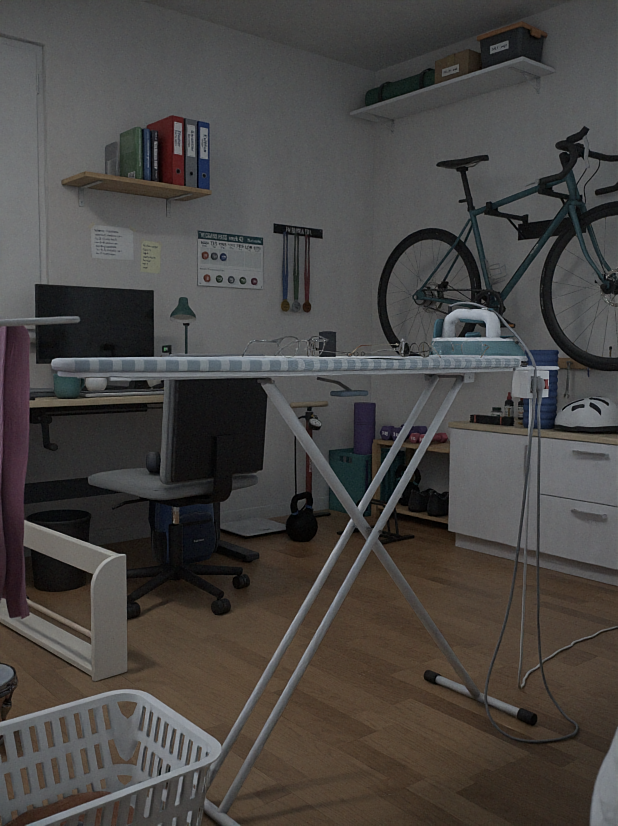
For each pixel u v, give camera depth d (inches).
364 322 187.18
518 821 62.58
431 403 175.56
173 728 60.63
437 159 171.29
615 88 139.95
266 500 172.46
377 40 165.24
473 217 151.28
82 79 141.04
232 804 64.63
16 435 46.60
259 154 165.62
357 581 126.46
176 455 103.55
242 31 161.02
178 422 103.01
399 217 180.45
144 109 148.82
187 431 104.24
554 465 129.76
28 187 136.98
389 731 77.10
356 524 71.28
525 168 154.64
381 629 104.99
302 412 177.18
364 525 71.28
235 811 63.66
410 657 95.56
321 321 178.95
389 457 75.31
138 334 142.13
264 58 164.89
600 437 123.07
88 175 132.82
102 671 88.46
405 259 179.61
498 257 160.35
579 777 69.07
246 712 66.53
